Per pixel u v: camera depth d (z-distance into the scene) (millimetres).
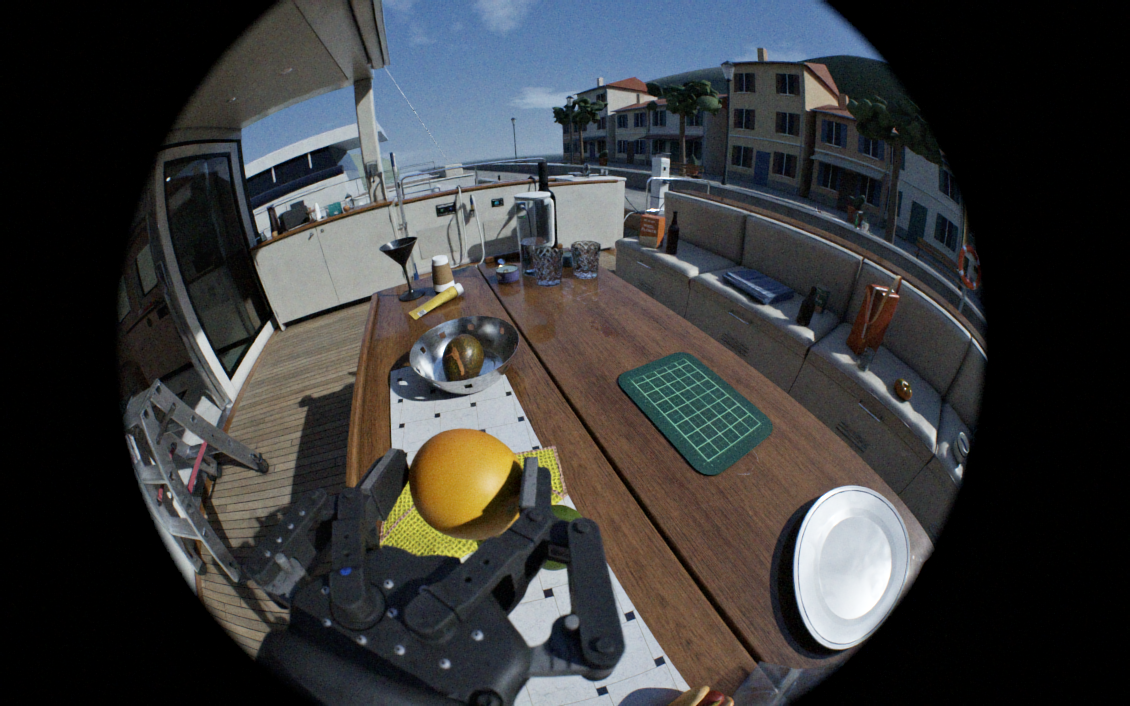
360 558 75
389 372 573
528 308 750
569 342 623
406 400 500
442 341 600
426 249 2936
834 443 348
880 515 211
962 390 419
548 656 58
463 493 129
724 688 128
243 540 707
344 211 2098
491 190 2902
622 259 2151
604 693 154
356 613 55
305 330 2218
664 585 246
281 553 68
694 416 436
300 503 96
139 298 1210
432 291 883
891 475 626
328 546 97
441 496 128
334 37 893
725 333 1450
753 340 1290
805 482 310
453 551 280
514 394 507
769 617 182
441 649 53
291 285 2114
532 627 220
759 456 362
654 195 4891
